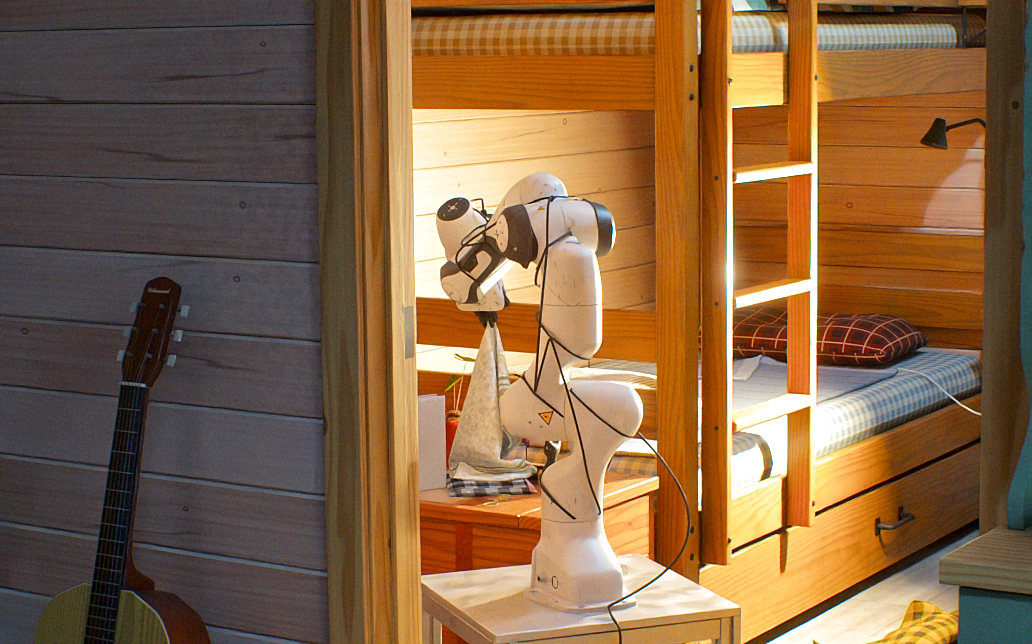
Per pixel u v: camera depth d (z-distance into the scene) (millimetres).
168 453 3509
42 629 3372
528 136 6086
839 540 5404
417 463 3405
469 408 4607
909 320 6497
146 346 3349
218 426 3445
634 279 6642
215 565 3483
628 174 6573
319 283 3303
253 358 3390
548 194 3988
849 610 5429
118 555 3303
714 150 4629
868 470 5526
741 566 4946
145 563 3565
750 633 5008
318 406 3331
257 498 3419
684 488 4664
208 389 3447
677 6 4535
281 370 3362
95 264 3547
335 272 3264
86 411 3597
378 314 3286
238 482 3437
